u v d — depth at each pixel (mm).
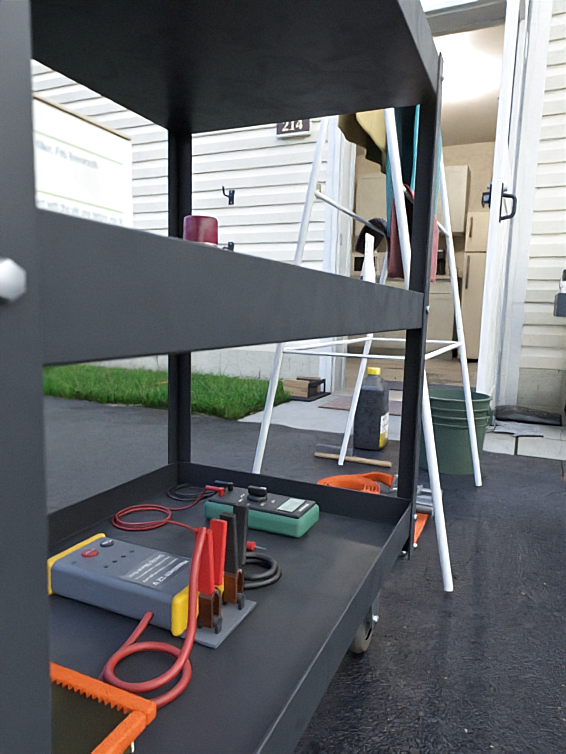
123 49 619
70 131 250
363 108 775
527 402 2846
